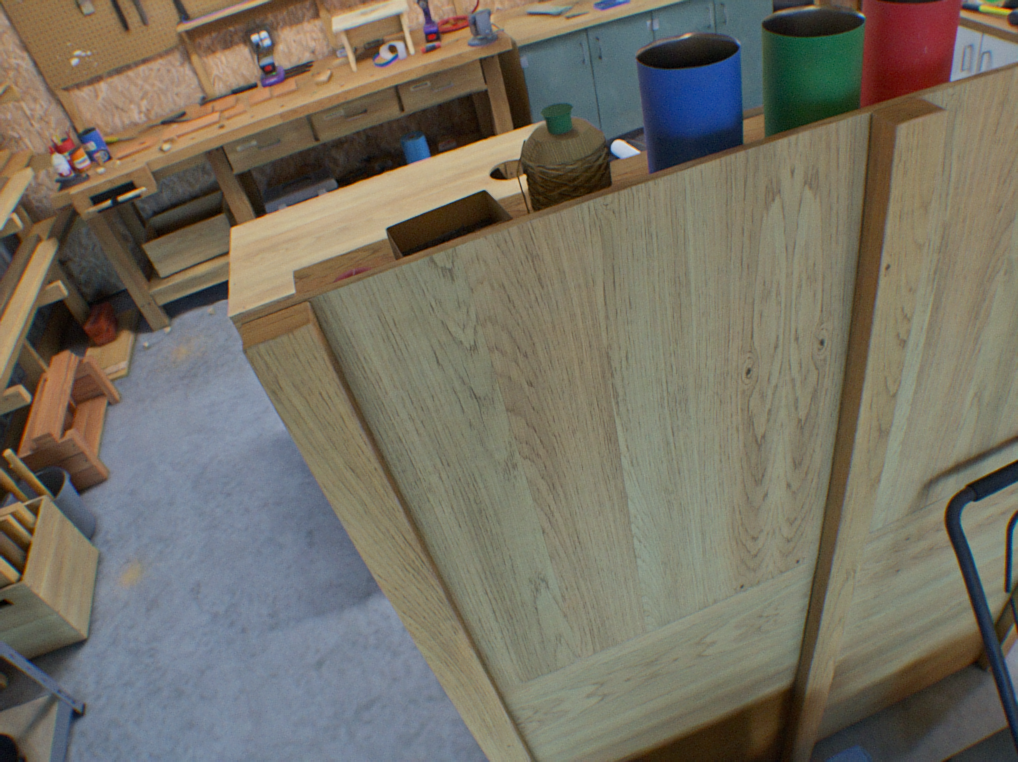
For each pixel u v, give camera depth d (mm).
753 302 743
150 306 3760
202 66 3647
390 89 3460
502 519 828
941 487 1117
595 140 677
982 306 869
